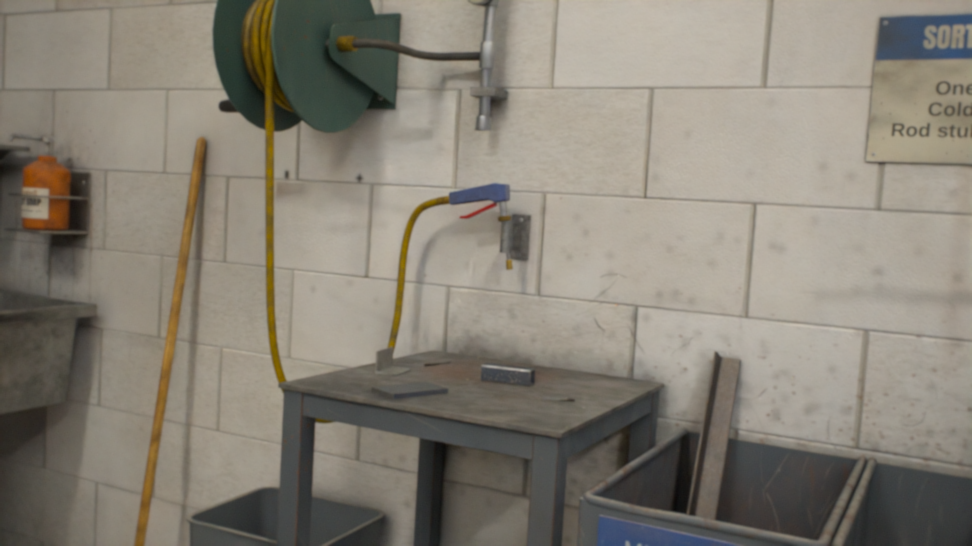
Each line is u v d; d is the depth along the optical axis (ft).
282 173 7.018
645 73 5.723
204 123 7.346
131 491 7.881
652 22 5.692
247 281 7.211
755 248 5.465
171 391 7.619
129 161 7.732
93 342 8.008
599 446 5.954
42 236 8.248
